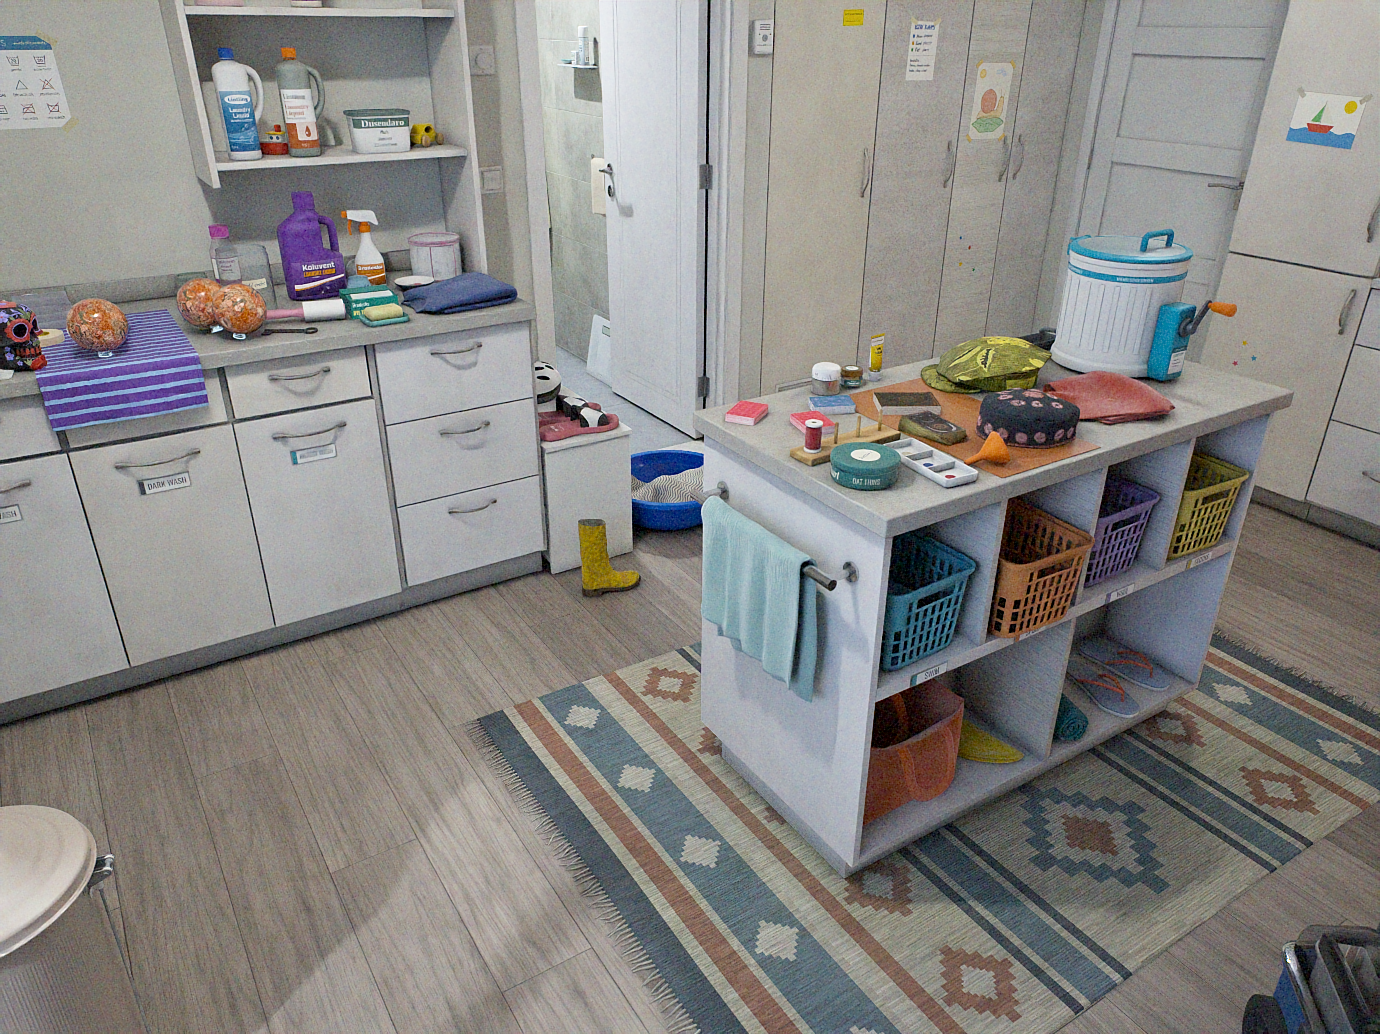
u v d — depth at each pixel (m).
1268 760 2.558
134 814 2.370
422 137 3.034
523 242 3.515
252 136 2.734
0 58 2.587
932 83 4.219
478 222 3.101
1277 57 3.434
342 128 3.069
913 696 2.369
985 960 2.013
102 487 2.507
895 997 1.936
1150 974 1.995
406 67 3.101
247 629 2.847
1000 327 5.032
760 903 2.135
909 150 4.288
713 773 2.495
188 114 2.756
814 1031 1.872
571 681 2.839
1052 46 4.502
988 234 4.736
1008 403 1.992
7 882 1.430
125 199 2.841
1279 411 3.703
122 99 2.752
